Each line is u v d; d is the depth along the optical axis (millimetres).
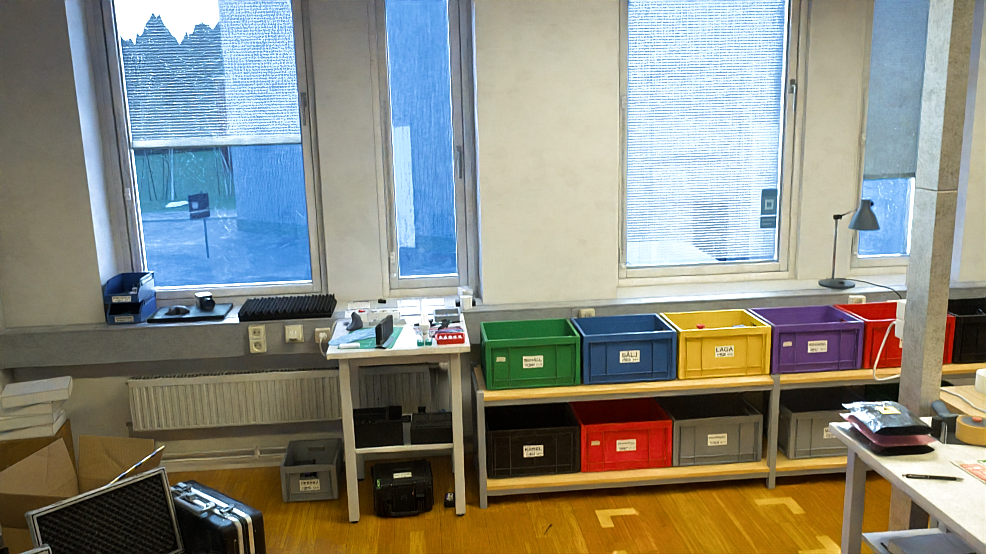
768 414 3842
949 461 2136
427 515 3434
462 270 4079
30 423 3425
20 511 2935
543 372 3450
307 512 3488
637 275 4163
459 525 3346
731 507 3429
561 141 3760
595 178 3808
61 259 3672
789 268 4214
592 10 3654
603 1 3650
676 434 3550
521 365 3435
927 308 2442
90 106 3681
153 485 2896
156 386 3725
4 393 3399
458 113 3922
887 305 3825
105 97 3757
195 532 2860
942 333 2461
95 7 3676
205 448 3908
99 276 3702
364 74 3807
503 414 3768
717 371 3518
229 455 3926
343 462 3965
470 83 3887
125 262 3916
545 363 3442
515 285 3879
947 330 3575
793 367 3545
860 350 3546
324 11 3736
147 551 2839
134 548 2823
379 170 3932
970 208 4000
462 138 3948
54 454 3305
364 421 3397
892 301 3910
